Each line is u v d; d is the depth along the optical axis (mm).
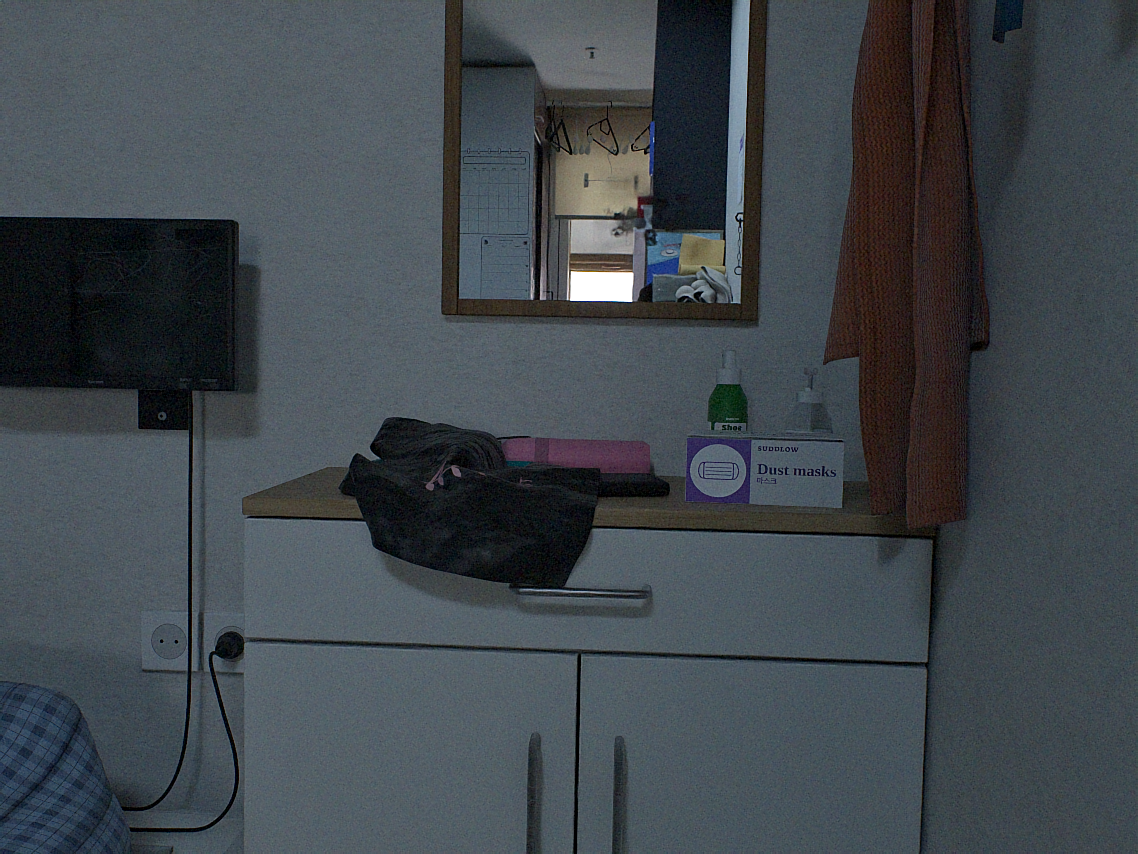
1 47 1542
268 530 1215
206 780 1594
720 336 1506
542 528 1170
